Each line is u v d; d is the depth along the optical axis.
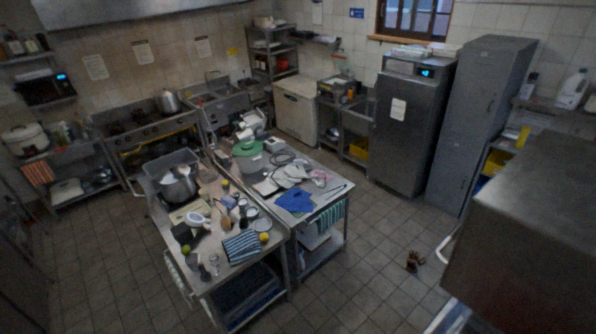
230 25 4.459
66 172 3.877
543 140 1.150
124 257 3.017
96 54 3.556
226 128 4.492
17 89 2.970
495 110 2.393
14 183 3.571
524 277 0.893
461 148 2.754
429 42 3.026
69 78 3.488
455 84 2.558
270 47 4.492
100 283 2.779
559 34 2.236
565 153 1.071
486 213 0.904
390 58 2.795
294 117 4.504
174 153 2.866
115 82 3.806
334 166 4.078
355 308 2.410
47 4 2.586
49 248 3.192
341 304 2.446
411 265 2.618
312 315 2.387
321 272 2.710
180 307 2.524
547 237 0.794
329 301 2.474
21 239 2.957
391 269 2.684
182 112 4.121
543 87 2.445
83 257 3.055
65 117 3.621
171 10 3.219
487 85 2.364
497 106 2.370
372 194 3.545
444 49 2.615
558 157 1.054
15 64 3.145
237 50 4.699
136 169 3.962
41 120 3.477
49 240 3.291
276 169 2.664
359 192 3.592
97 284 2.773
